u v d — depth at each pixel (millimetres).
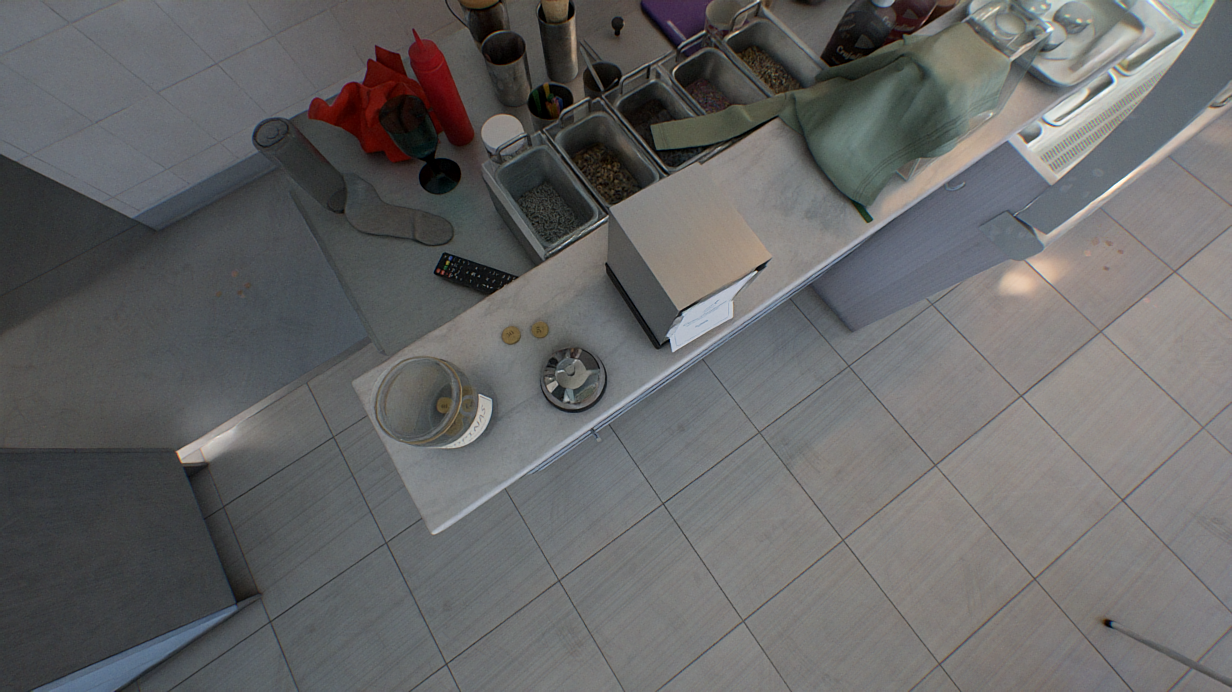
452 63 840
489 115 804
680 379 1566
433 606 1386
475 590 1395
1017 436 1484
